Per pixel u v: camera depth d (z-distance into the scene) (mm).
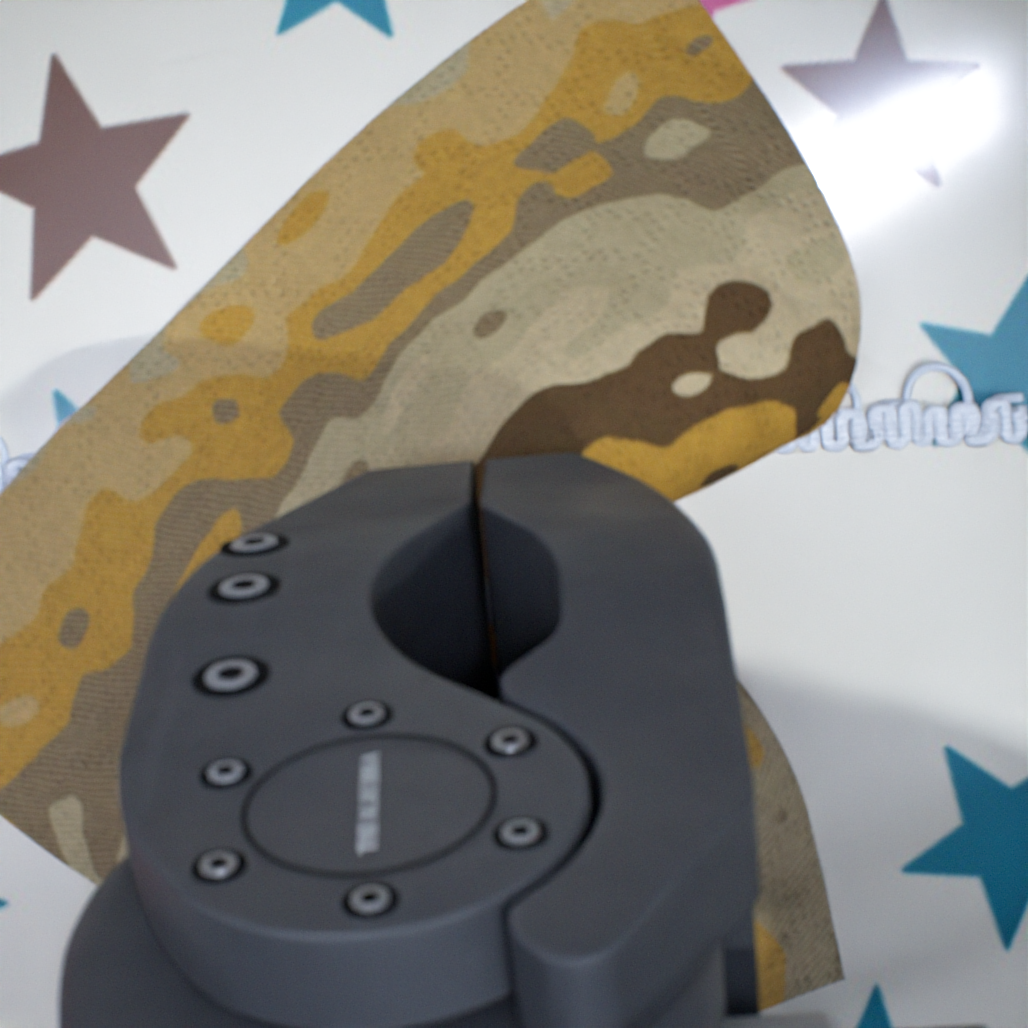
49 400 412
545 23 397
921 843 410
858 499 405
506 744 245
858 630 407
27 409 412
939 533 405
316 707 257
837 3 397
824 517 406
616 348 356
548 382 354
